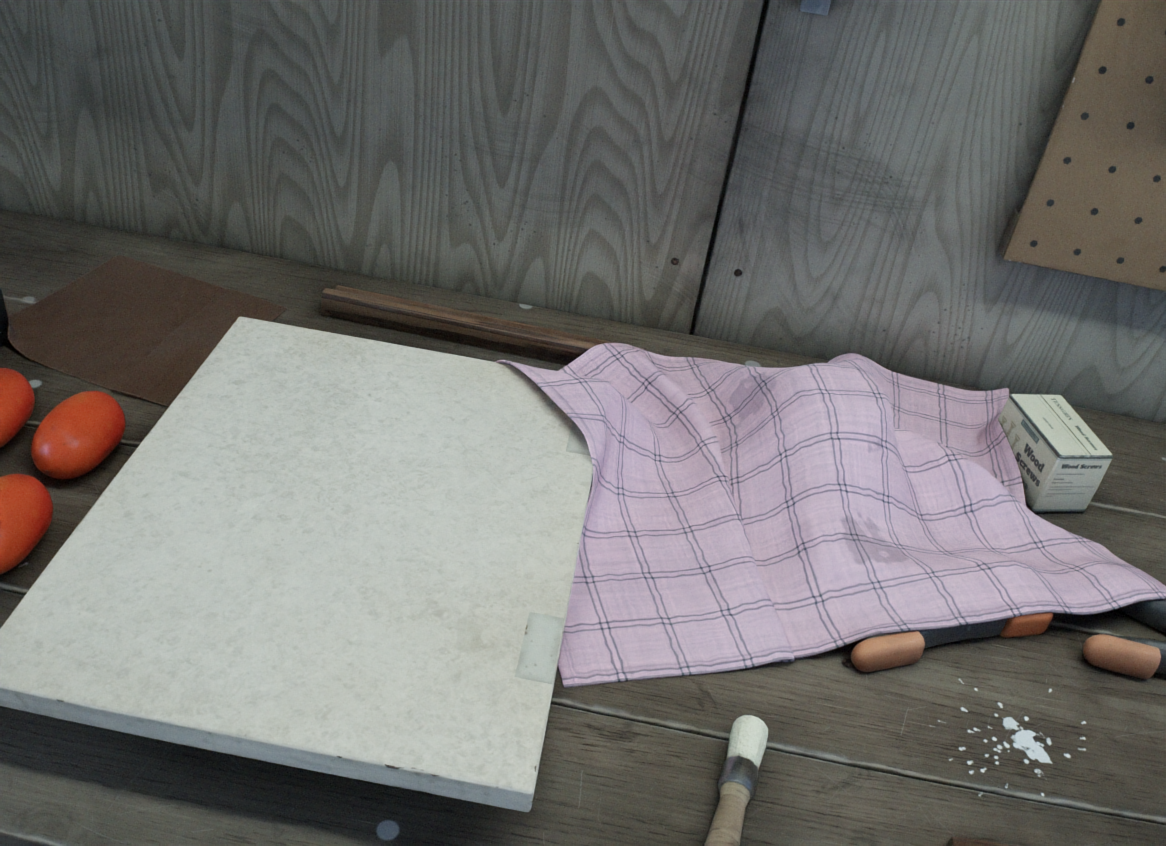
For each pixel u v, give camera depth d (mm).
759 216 962
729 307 1019
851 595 742
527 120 944
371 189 1006
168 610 596
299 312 982
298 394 773
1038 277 954
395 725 553
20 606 585
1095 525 867
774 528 798
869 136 905
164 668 564
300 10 918
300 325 965
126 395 851
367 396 781
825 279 987
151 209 1056
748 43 877
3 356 873
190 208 1048
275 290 1008
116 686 551
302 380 787
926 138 899
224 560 632
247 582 620
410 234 1027
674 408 896
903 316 997
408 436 749
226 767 593
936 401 985
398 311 964
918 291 980
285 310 982
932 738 670
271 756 543
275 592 617
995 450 906
